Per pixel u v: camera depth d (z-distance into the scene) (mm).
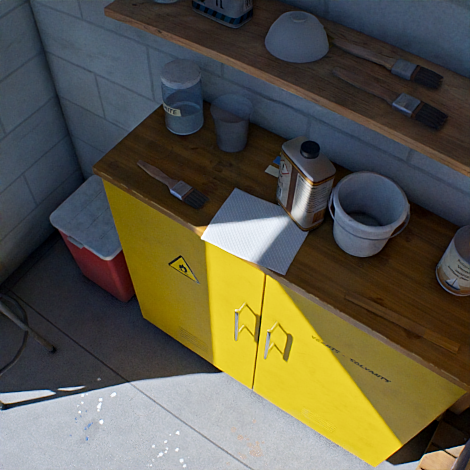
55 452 1740
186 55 1324
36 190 2043
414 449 1739
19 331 2000
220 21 979
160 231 1330
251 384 1766
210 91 1370
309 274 1102
